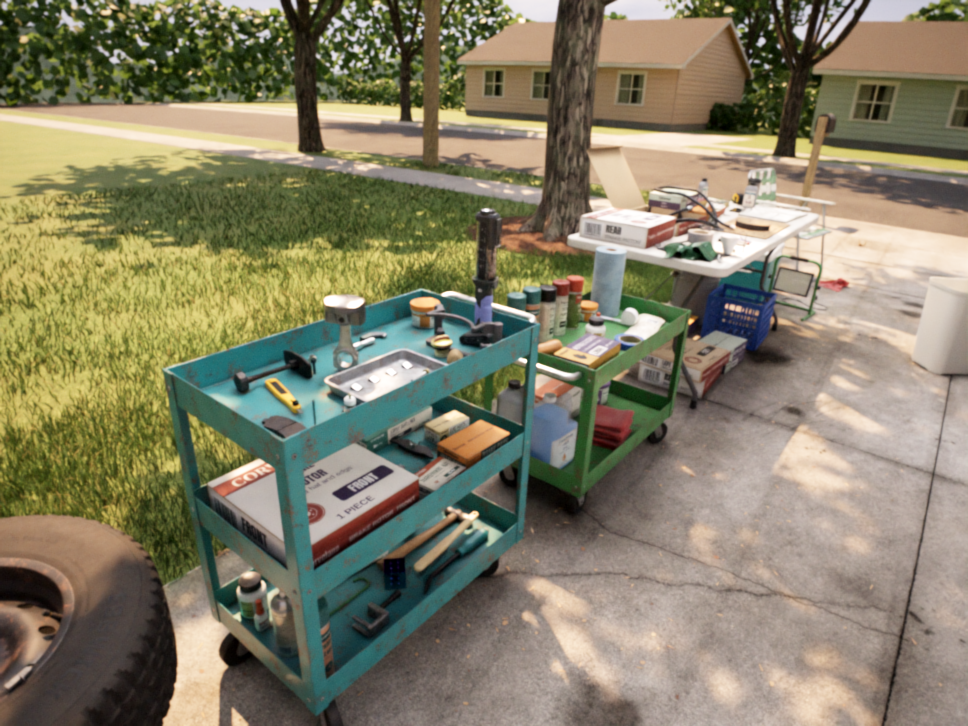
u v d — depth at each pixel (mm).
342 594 1604
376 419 1184
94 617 1025
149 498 2059
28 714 851
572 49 5517
